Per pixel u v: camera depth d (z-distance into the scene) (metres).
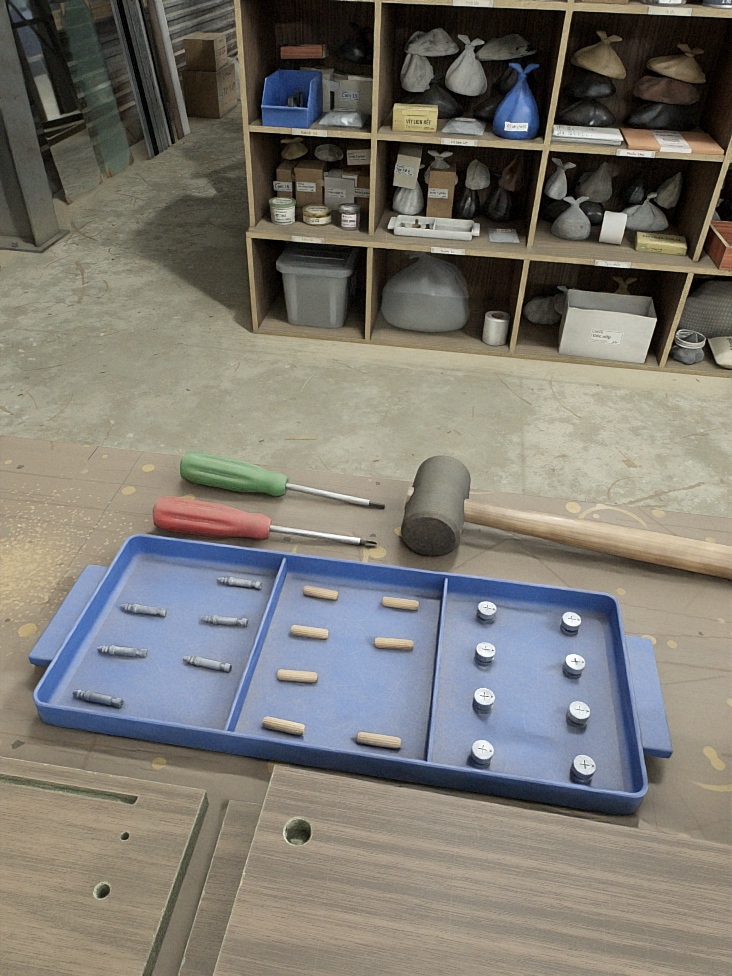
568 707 0.538
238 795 0.484
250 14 2.243
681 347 2.601
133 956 0.393
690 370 2.568
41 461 0.765
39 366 2.516
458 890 0.384
